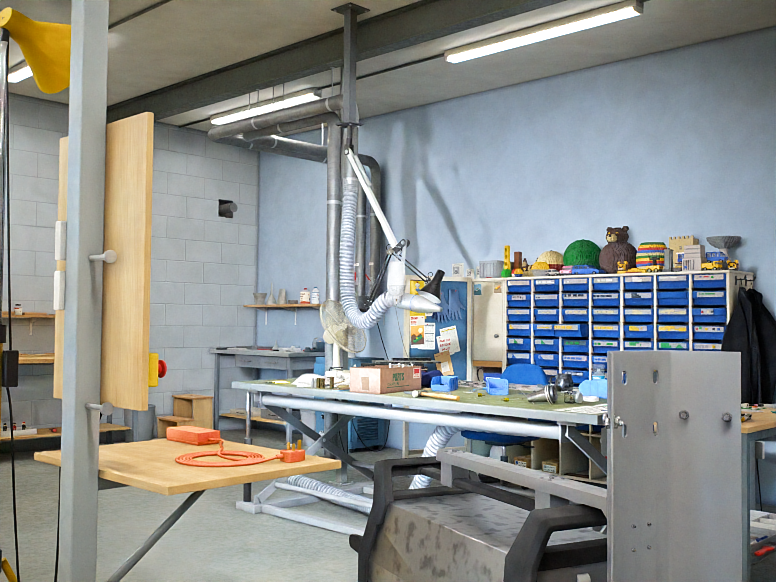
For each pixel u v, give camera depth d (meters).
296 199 9.158
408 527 1.808
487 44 6.065
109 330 1.857
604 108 6.628
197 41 6.188
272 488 5.401
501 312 6.740
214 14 5.638
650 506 1.393
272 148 7.518
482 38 6.063
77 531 1.829
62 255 1.879
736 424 1.374
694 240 6.010
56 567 2.149
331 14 5.618
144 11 5.546
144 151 1.780
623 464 1.370
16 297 7.647
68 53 2.444
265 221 9.516
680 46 6.196
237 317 9.380
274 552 4.395
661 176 6.283
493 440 5.693
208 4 5.461
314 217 8.946
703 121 6.076
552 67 6.733
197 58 6.590
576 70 6.807
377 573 1.882
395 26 5.579
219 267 9.222
